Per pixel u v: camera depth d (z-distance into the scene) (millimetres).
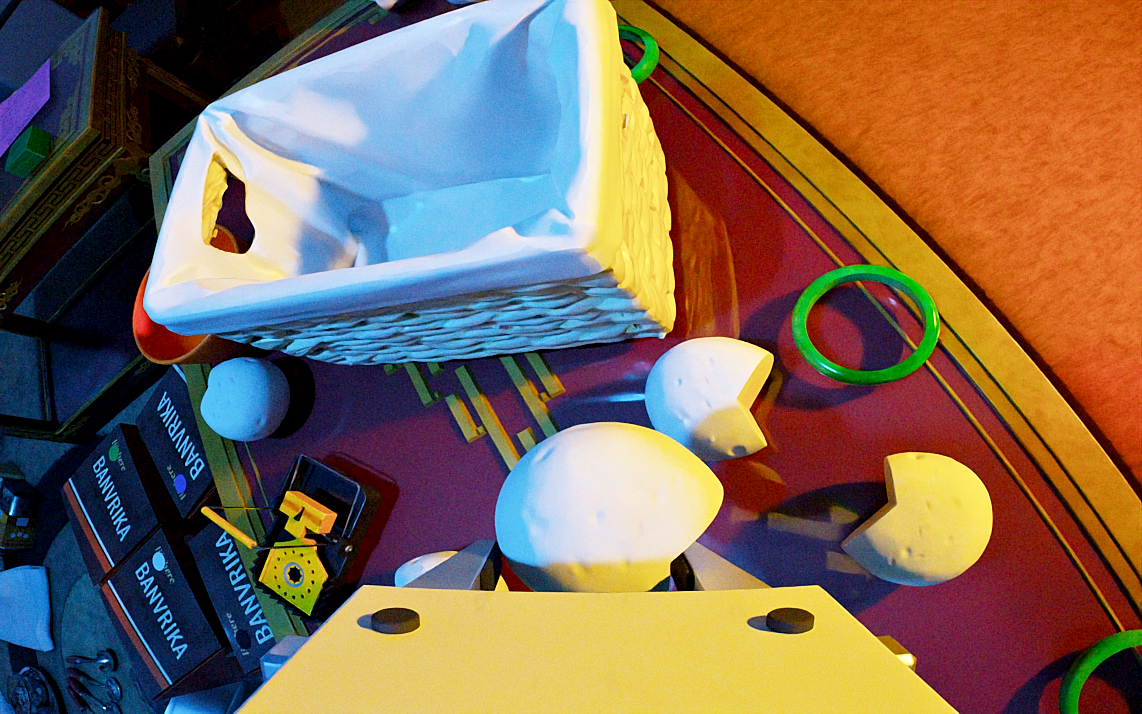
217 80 1235
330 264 375
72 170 764
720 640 71
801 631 72
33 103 839
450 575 155
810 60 525
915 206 468
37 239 826
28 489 1475
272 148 330
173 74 1079
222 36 1268
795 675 61
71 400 1345
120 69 881
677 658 66
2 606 1448
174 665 604
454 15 254
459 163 343
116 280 1392
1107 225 402
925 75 482
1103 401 382
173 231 288
